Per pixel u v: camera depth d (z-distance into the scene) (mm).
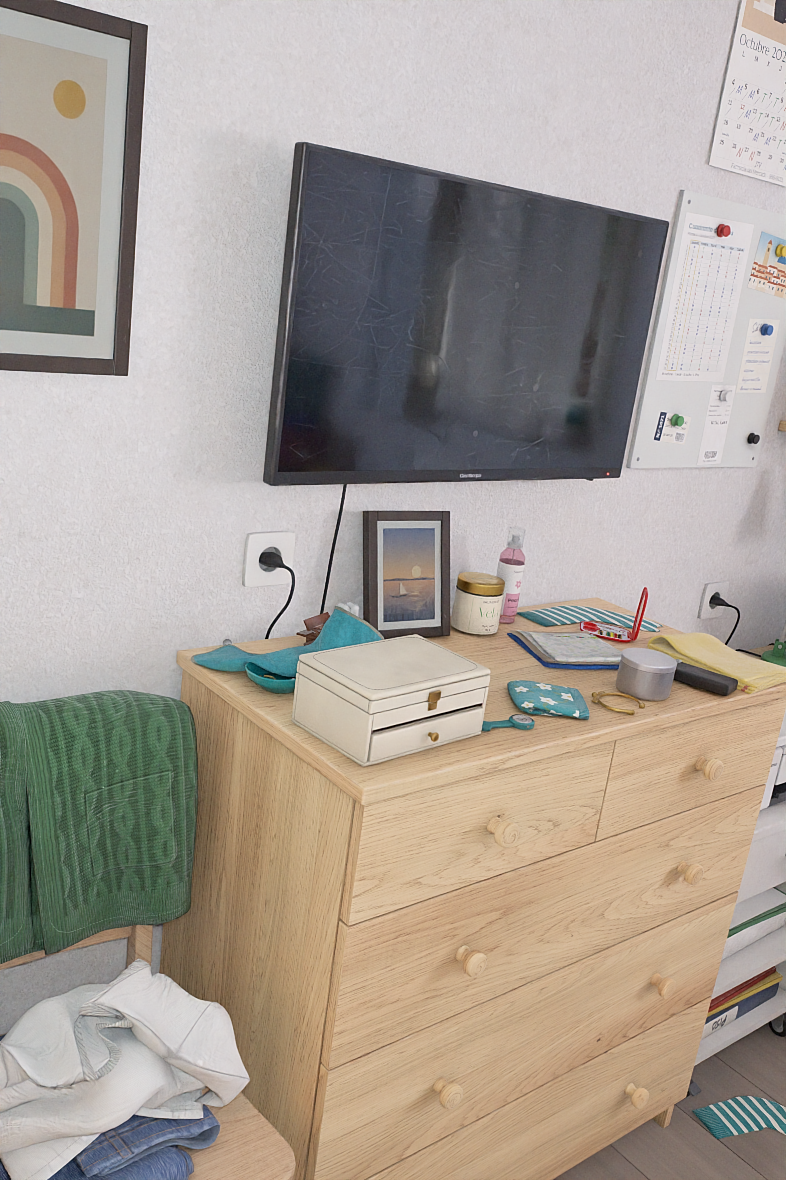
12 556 1330
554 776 1402
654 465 2054
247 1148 1266
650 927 1686
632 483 2047
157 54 1251
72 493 1353
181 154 1305
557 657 1619
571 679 1591
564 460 1772
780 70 1933
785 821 1910
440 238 1474
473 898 1374
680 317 1966
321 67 1384
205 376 1418
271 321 1454
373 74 1434
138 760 1345
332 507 1617
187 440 1431
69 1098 1160
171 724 1376
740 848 1794
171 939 1617
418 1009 1375
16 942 1340
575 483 1945
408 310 1478
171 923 1613
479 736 1347
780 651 2365
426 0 1449
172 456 1424
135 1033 1186
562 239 1616
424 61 1476
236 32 1301
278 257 1430
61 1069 1119
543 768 1381
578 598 2053
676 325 1965
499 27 1536
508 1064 1551
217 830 1472
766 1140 2002
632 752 1499
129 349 1320
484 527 1834
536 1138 1669
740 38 1843
